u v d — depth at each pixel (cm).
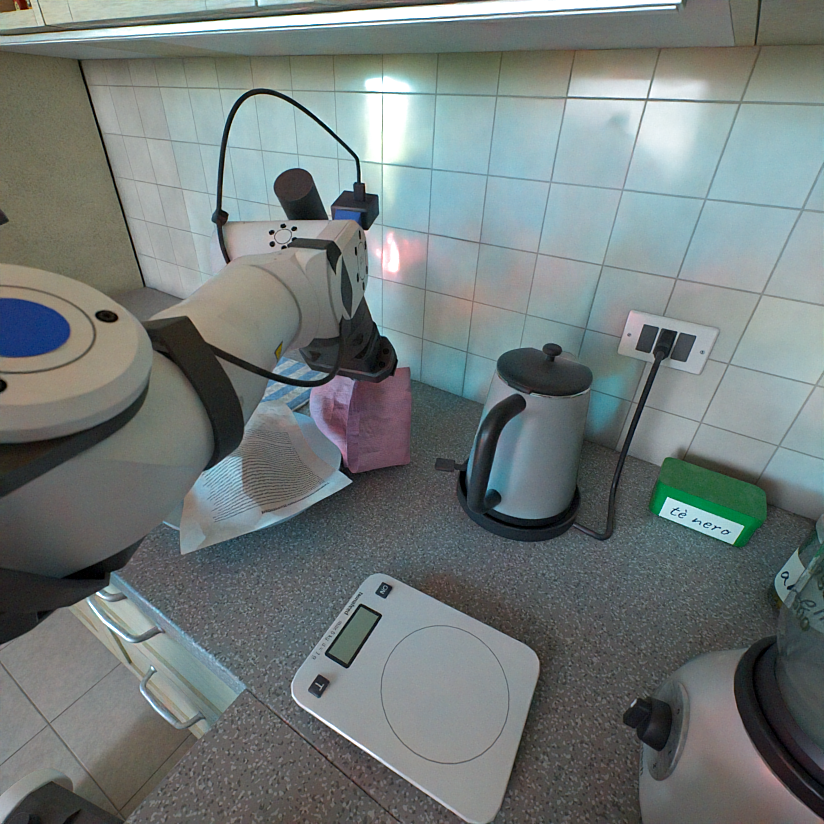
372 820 36.1
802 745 26.6
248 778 38.0
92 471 15.5
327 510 63.7
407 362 94.7
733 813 28.7
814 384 58.7
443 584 54.5
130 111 106.1
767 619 52.4
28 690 125.2
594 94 57.5
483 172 69.1
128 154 113.7
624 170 59.4
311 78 77.5
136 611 80.9
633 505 67.1
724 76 50.5
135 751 114.5
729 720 30.8
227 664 45.6
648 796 35.4
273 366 27.6
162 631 70.7
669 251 60.7
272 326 27.1
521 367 54.6
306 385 26.0
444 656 45.4
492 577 55.6
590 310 69.8
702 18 37.2
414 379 95.8
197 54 83.6
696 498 60.7
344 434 68.1
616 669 46.8
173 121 100.0
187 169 104.5
